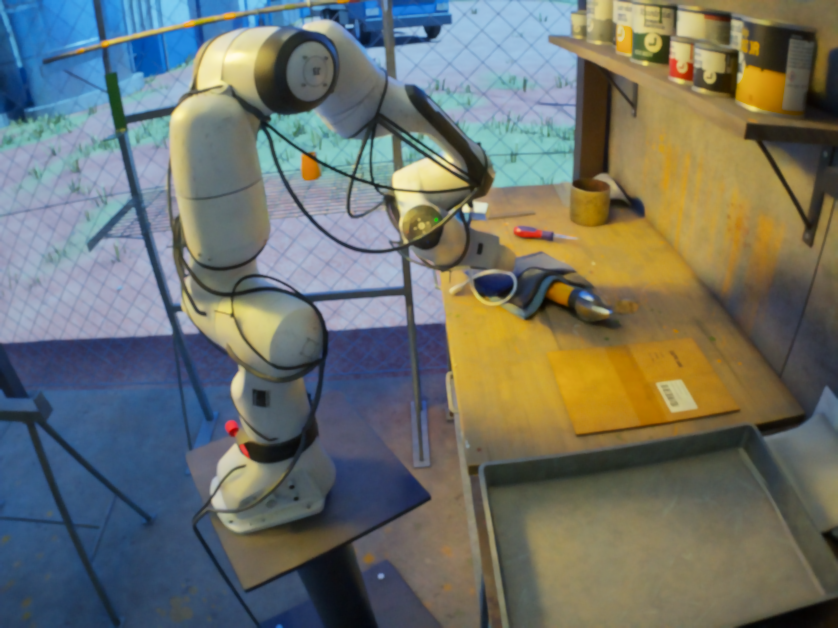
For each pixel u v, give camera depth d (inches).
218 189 23.24
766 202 35.51
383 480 35.56
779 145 32.82
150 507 69.17
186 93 23.08
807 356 31.70
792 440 29.35
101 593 50.78
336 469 36.49
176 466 76.22
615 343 40.06
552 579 24.26
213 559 34.42
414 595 58.16
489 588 24.21
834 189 20.00
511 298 45.10
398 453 78.35
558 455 28.99
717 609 21.29
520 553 25.75
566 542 26.03
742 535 24.60
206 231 24.13
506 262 40.95
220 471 33.03
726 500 26.75
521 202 63.44
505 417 34.31
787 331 34.07
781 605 20.68
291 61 21.58
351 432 39.49
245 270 28.55
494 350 40.21
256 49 21.91
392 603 57.29
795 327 33.07
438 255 35.39
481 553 25.99
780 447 29.16
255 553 30.54
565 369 37.59
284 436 31.23
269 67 21.44
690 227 48.37
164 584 58.48
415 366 75.61
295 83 22.06
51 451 77.35
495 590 24.09
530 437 32.70
